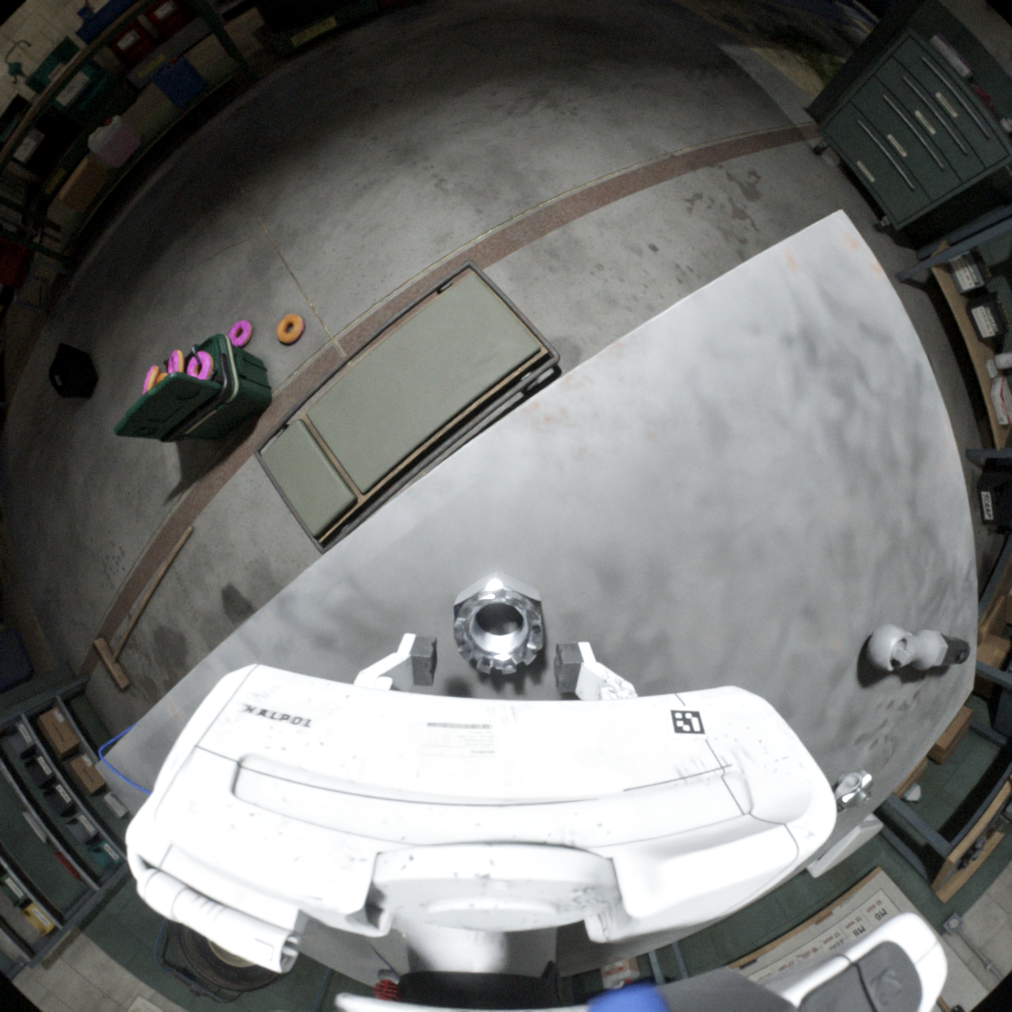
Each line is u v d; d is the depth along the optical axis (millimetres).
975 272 554
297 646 209
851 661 205
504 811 69
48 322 1013
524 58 911
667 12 828
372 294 1007
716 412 195
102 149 595
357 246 996
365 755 79
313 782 69
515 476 200
